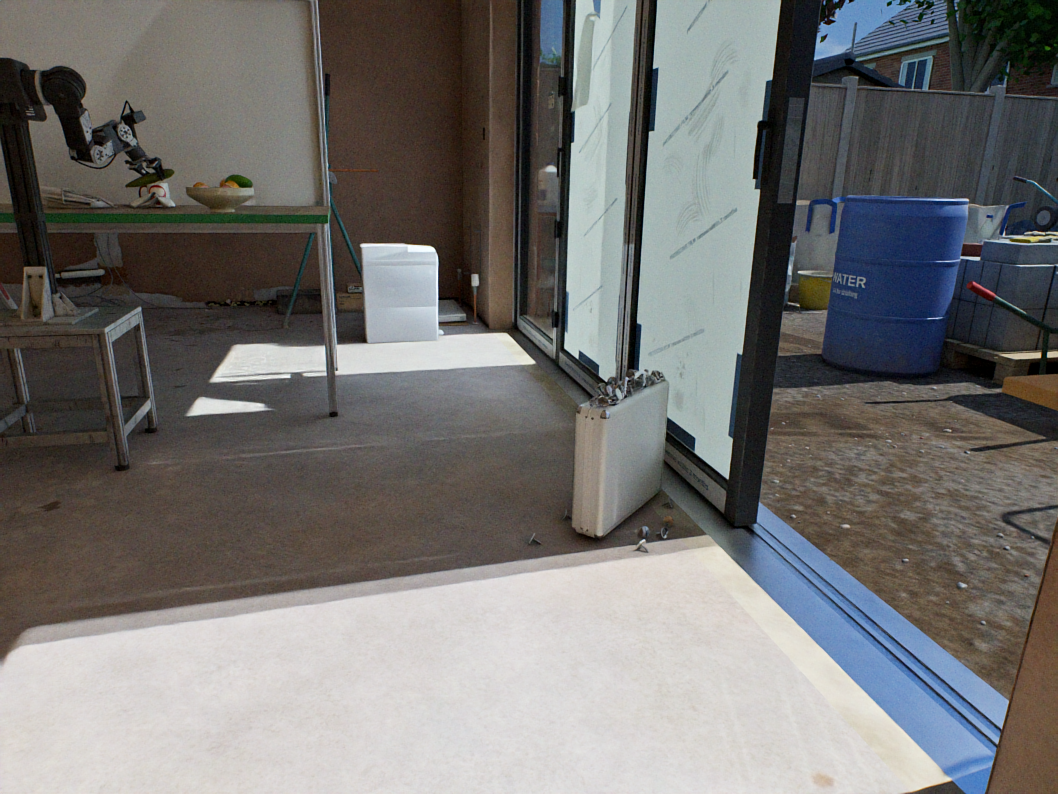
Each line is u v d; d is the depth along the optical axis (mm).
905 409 3078
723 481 2050
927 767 1184
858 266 3546
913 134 6729
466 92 4936
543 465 2401
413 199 5254
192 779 1133
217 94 3073
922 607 1633
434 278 4093
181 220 2491
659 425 2082
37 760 1163
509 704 1307
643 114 2435
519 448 2548
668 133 2297
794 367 3746
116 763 1160
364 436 2637
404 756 1186
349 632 1504
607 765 1175
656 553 1848
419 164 5193
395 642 1475
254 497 2123
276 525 1956
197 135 3098
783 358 3935
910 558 1847
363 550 1835
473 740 1222
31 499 2083
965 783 1152
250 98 3109
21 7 2816
